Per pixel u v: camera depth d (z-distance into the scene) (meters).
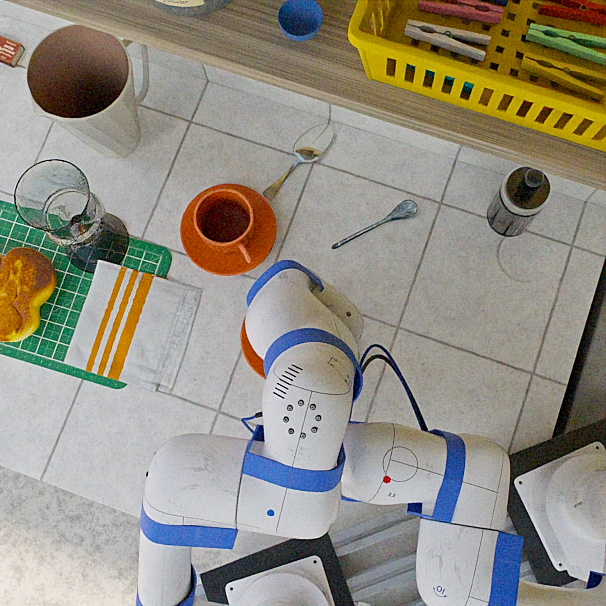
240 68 0.731
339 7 0.736
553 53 0.715
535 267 1.163
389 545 1.088
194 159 1.213
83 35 1.066
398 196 1.191
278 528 0.690
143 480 1.115
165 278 1.171
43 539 1.882
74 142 1.224
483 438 0.774
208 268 1.157
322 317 0.787
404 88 0.713
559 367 1.131
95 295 1.163
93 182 1.209
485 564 0.734
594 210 1.178
